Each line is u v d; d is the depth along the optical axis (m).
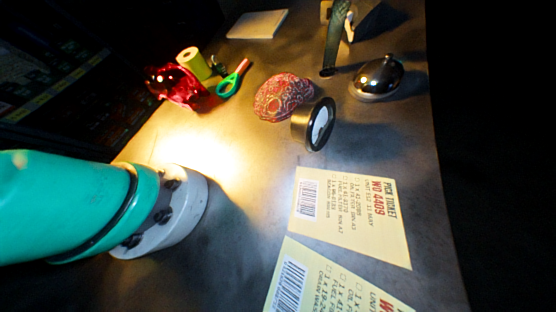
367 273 0.157
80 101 2.325
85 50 0.942
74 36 2.432
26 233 0.111
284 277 0.171
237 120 0.313
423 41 0.281
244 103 0.332
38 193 0.113
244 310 0.169
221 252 0.201
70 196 0.124
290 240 0.186
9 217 0.104
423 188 0.179
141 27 2.143
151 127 0.376
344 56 0.319
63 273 0.248
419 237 0.161
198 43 2.041
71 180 0.127
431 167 0.187
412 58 0.270
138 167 0.177
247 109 0.321
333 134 0.240
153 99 1.284
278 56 0.383
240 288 0.178
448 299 0.140
